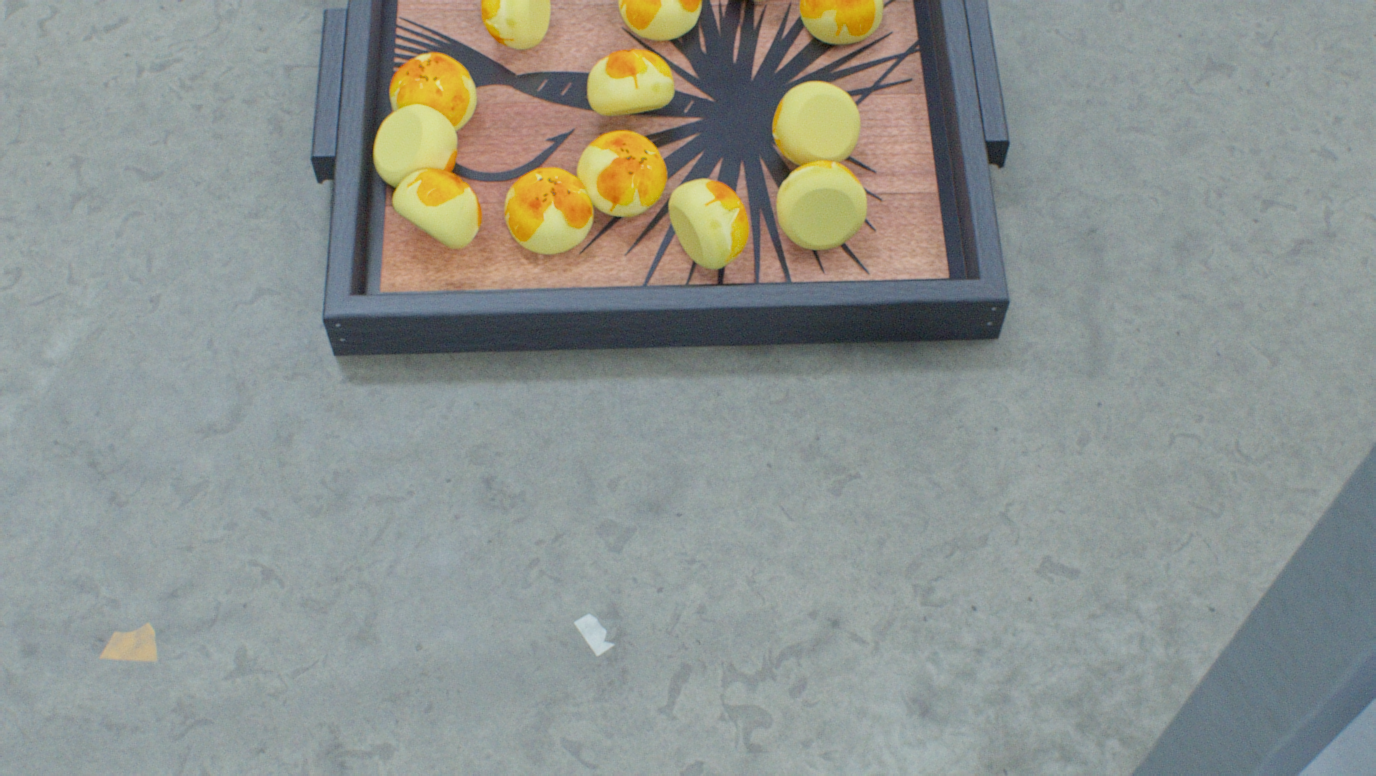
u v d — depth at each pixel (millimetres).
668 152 1236
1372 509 504
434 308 1127
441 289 1178
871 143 1241
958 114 1209
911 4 1306
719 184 1155
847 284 1138
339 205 1168
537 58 1279
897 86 1267
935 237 1201
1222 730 651
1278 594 573
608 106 1208
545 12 1271
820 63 1278
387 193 1217
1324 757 840
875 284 1139
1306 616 562
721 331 1155
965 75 1226
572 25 1294
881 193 1220
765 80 1267
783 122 1193
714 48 1282
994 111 1210
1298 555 552
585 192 1182
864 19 1262
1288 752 628
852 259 1192
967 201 1176
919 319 1150
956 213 1210
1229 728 645
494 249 1194
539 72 1270
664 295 1133
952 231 1202
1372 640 531
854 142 1209
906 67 1276
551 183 1168
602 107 1212
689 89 1265
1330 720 610
